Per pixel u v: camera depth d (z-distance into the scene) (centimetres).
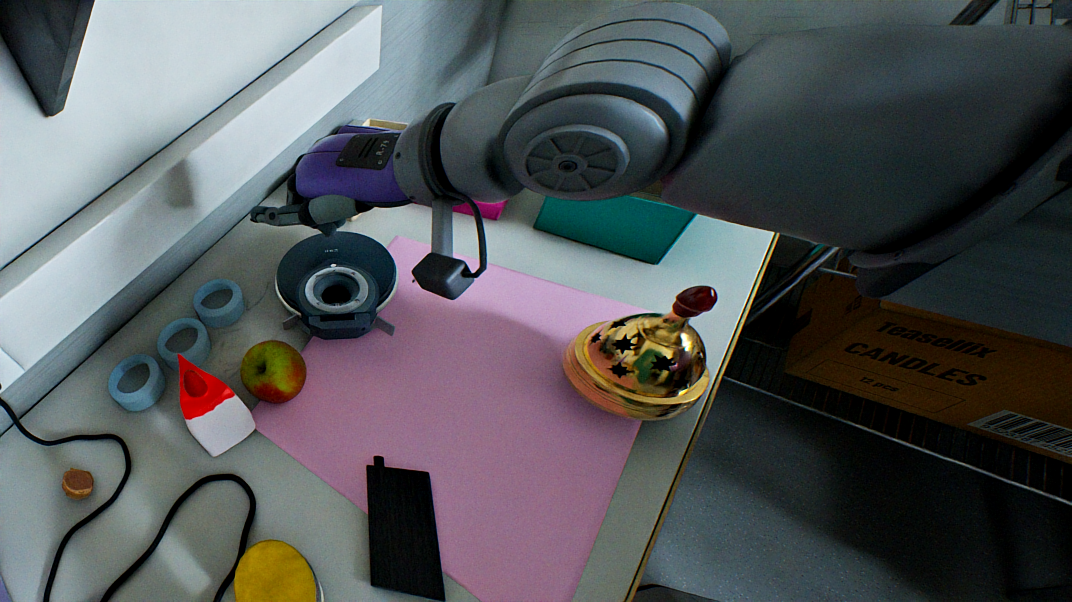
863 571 84.4
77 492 45.6
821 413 79.6
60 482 49.3
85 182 49.6
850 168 13.5
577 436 37.7
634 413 34.6
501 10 111.4
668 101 15.6
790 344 87.4
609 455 36.1
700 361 33.4
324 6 64.7
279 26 60.1
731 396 109.4
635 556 31.6
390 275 50.6
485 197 23.1
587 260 48.8
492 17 109.4
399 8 78.7
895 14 74.2
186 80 53.2
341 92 68.3
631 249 46.7
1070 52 11.3
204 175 55.1
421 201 26.8
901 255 14.0
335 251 55.8
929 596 80.2
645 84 15.7
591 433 37.5
